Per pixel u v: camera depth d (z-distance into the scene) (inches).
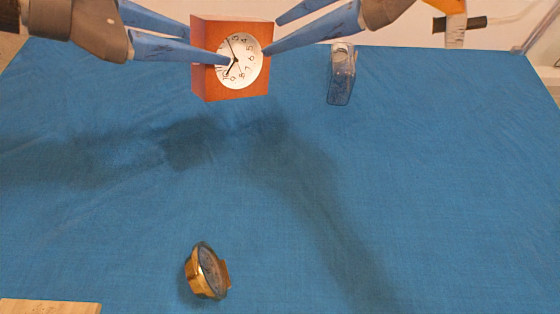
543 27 29.94
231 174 24.15
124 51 11.04
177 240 21.19
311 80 30.17
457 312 18.96
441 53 32.75
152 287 19.50
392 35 32.21
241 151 25.38
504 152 25.71
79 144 25.53
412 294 19.49
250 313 18.76
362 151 25.55
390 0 9.78
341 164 24.82
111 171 24.14
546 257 20.91
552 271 20.40
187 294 19.30
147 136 26.09
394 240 21.41
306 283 19.76
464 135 26.65
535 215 22.60
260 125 26.93
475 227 22.02
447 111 28.17
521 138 26.56
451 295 19.49
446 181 24.08
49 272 19.91
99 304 18.53
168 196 23.02
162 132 26.35
